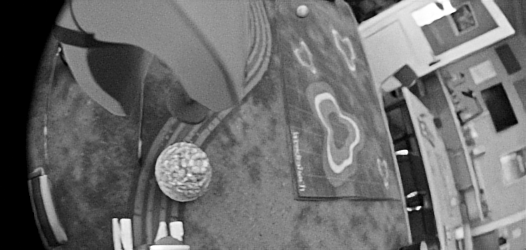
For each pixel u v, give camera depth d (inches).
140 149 10.75
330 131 25.01
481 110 133.45
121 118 10.71
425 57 104.93
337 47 33.81
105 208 8.75
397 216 30.34
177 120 13.49
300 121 21.98
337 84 29.65
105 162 9.42
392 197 30.46
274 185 17.59
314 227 19.04
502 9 106.46
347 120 28.36
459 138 129.68
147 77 12.54
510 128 125.36
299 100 22.80
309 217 19.03
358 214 24.03
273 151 18.63
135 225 9.73
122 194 9.71
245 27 5.98
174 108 13.39
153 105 12.48
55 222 4.99
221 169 14.83
